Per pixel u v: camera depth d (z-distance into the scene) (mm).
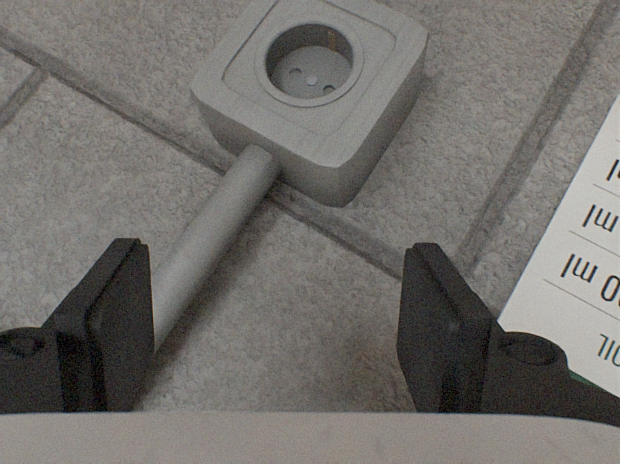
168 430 60
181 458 55
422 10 306
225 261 268
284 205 275
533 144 273
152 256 272
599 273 245
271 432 60
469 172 272
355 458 56
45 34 324
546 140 273
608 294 242
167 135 294
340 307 255
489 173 270
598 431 63
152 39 316
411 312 127
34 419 62
